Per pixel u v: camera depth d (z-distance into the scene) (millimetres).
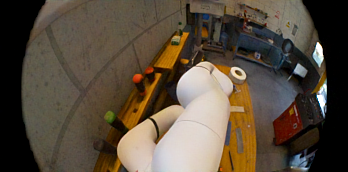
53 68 80
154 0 350
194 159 68
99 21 158
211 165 69
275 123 1123
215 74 237
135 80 283
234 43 2616
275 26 1507
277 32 1584
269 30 1725
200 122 104
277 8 1073
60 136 94
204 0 761
